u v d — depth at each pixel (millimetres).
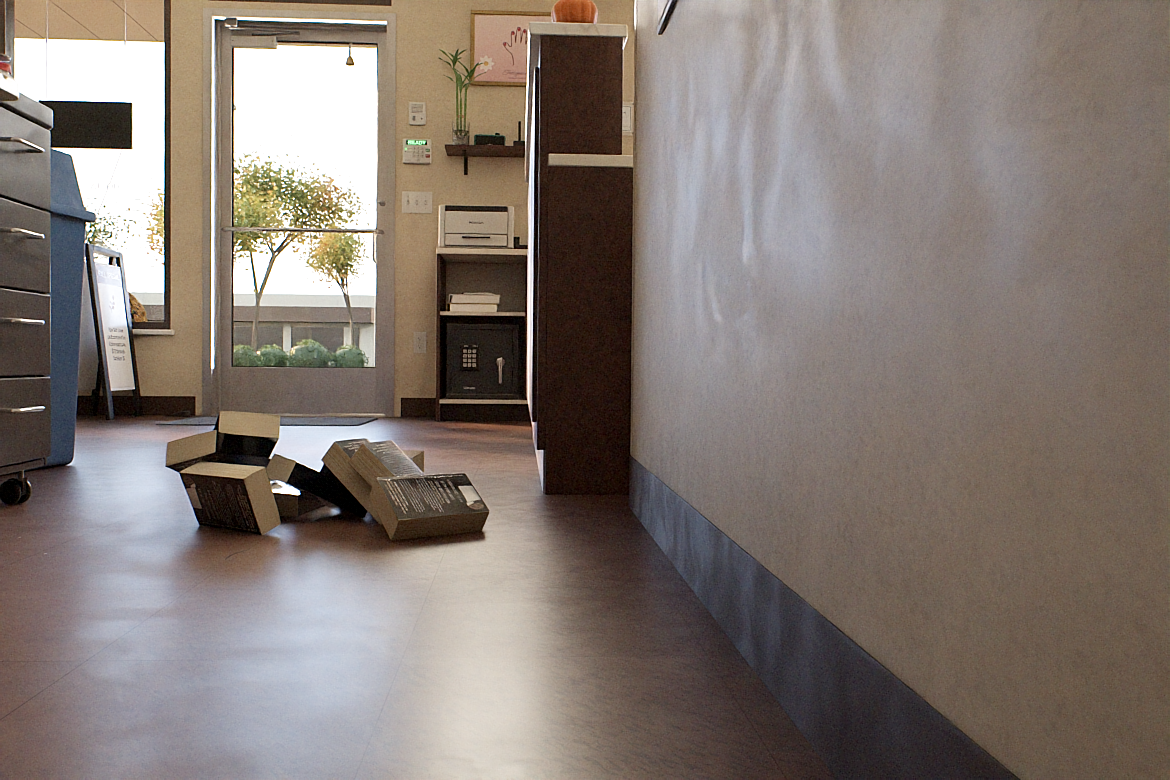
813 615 770
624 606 1194
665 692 882
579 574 1373
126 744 752
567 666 955
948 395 540
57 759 723
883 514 635
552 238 2194
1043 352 442
